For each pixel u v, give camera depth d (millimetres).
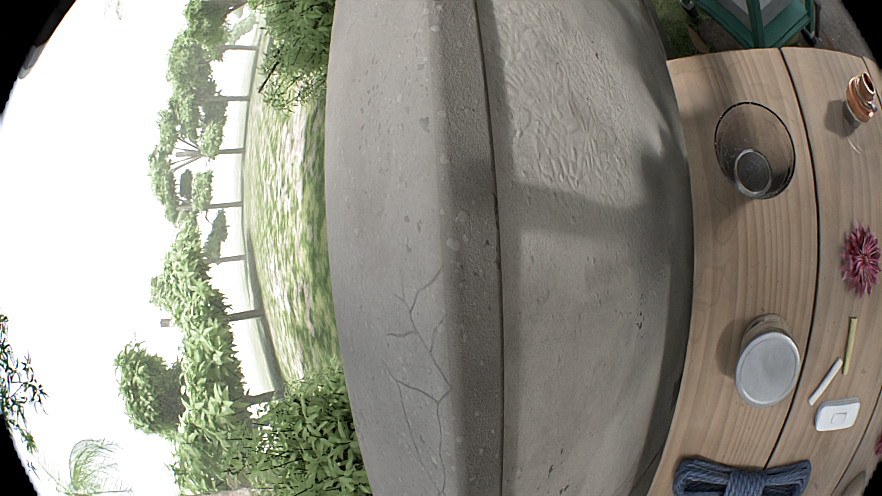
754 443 245
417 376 220
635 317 428
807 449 159
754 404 208
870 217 99
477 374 205
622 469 511
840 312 153
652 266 471
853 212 127
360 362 310
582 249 315
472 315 199
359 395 331
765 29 344
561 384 307
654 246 475
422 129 184
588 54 340
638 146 432
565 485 349
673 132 619
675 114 664
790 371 175
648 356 495
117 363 8124
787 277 229
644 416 541
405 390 238
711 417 314
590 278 329
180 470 7452
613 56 397
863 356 103
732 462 269
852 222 131
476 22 195
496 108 235
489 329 209
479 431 209
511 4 247
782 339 188
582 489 391
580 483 380
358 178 264
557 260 287
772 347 198
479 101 197
